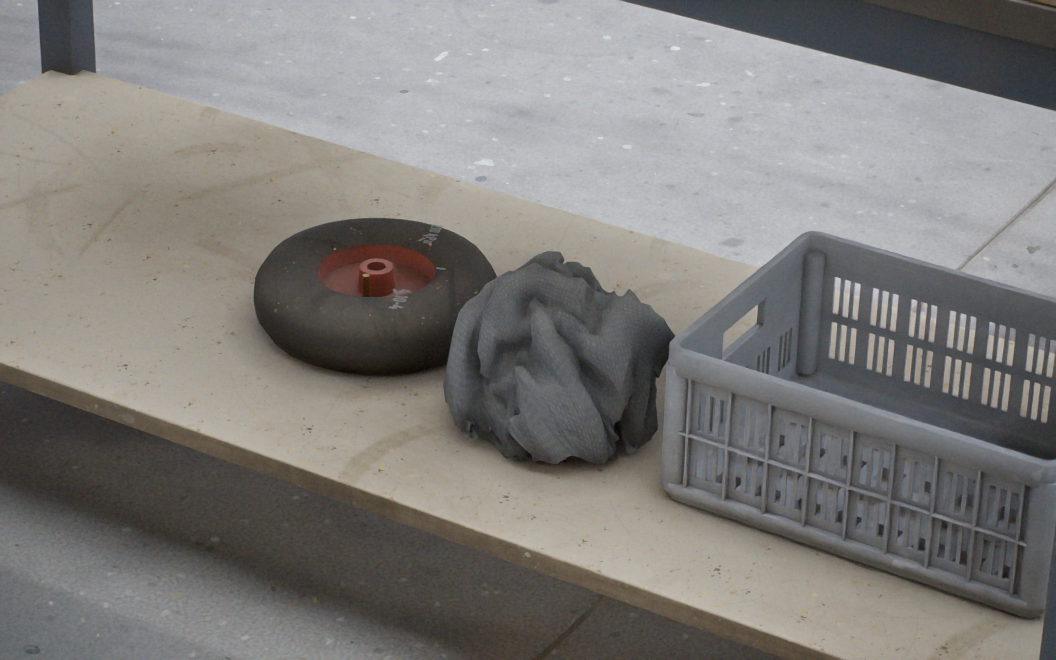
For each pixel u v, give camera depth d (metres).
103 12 4.614
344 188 3.607
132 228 3.509
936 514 2.852
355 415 3.155
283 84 4.400
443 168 4.172
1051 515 2.788
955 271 3.086
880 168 4.196
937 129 4.307
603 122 4.308
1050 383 3.073
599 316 3.021
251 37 4.543
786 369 3.192
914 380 3.163
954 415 3.149
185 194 3.586
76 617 3.227
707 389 2.942
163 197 3.579
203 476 3.475
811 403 2.874
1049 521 2.791
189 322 3.319
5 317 3.322
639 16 4.636
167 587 3.279
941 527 2.865
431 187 3.614
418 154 4.209
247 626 3.218
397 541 3.365
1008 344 3.083
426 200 3.584
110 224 3.517
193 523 3.389
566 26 4.598
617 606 3.263
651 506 3.013
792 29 2.551
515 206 3.574
